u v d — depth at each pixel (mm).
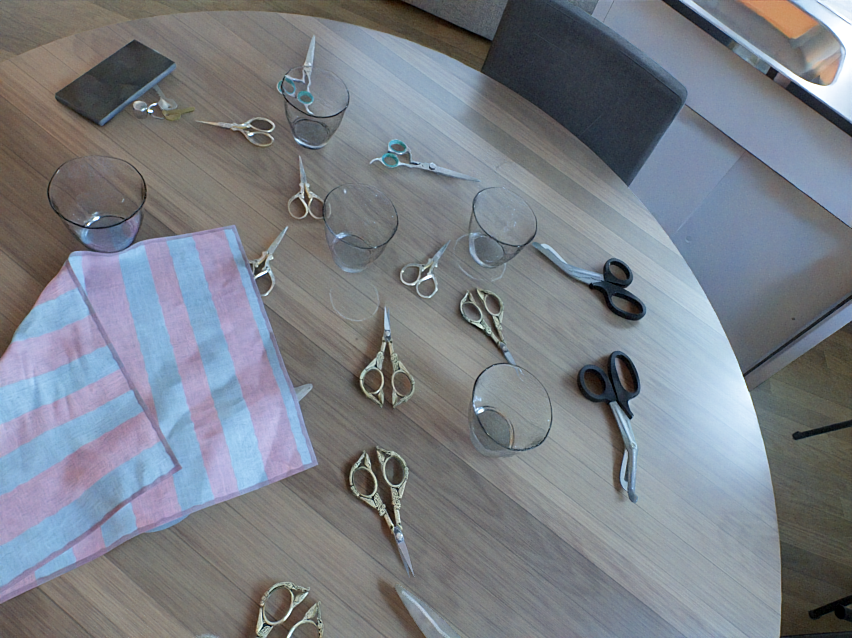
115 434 544
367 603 543
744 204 1413
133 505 515
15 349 554
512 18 1056
